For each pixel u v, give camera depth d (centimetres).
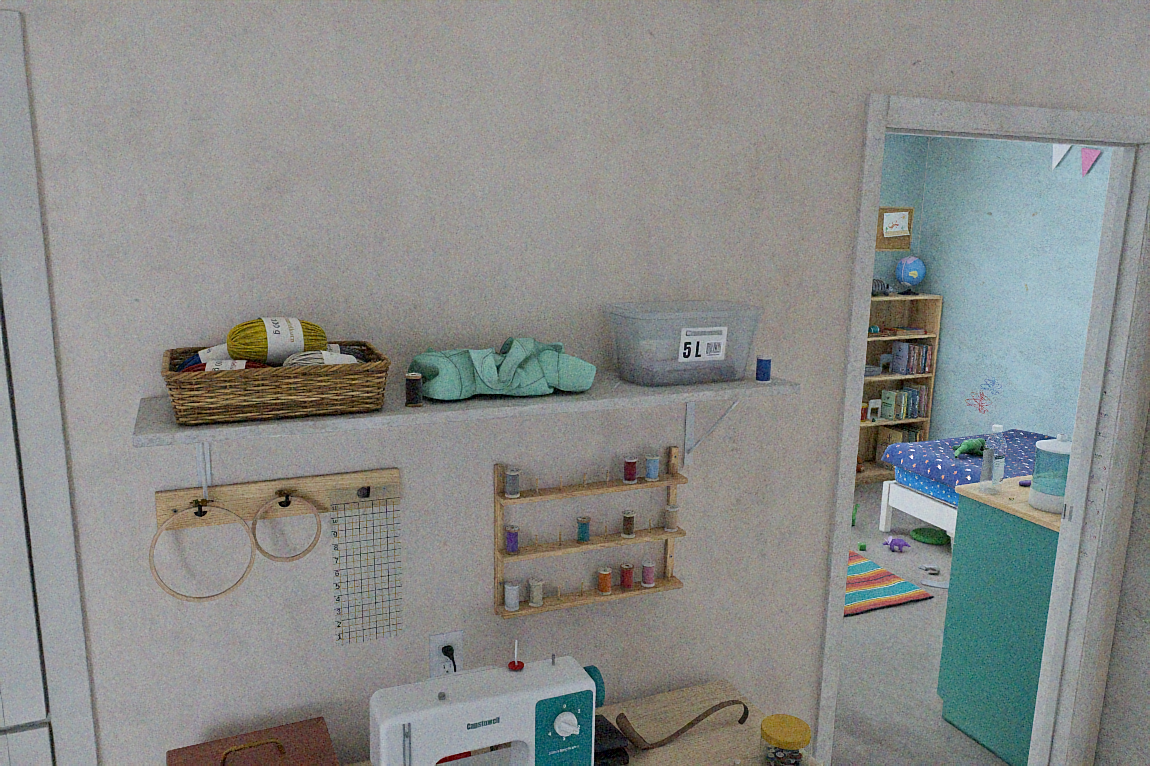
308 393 136.0
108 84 138.3
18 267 137.4
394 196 159.1
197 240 147.7
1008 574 294.4
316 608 168.3
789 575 213.6
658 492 194.0
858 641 382.7
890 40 195.0
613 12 168.6
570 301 176.7
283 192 151.5
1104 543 258.0
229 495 156.1
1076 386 508.7
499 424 175.8
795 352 201.3
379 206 158.3
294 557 159.9
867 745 308.8
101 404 146.7
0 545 143.1
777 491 207.1
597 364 181.9
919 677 354.3
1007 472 454.8
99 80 137.7
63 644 150.6
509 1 160.4
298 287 155.5
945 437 601.0
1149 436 255.6
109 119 139.3
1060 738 273.8
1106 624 267.5
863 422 592.4
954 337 588.3
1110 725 272.7
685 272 185.9
